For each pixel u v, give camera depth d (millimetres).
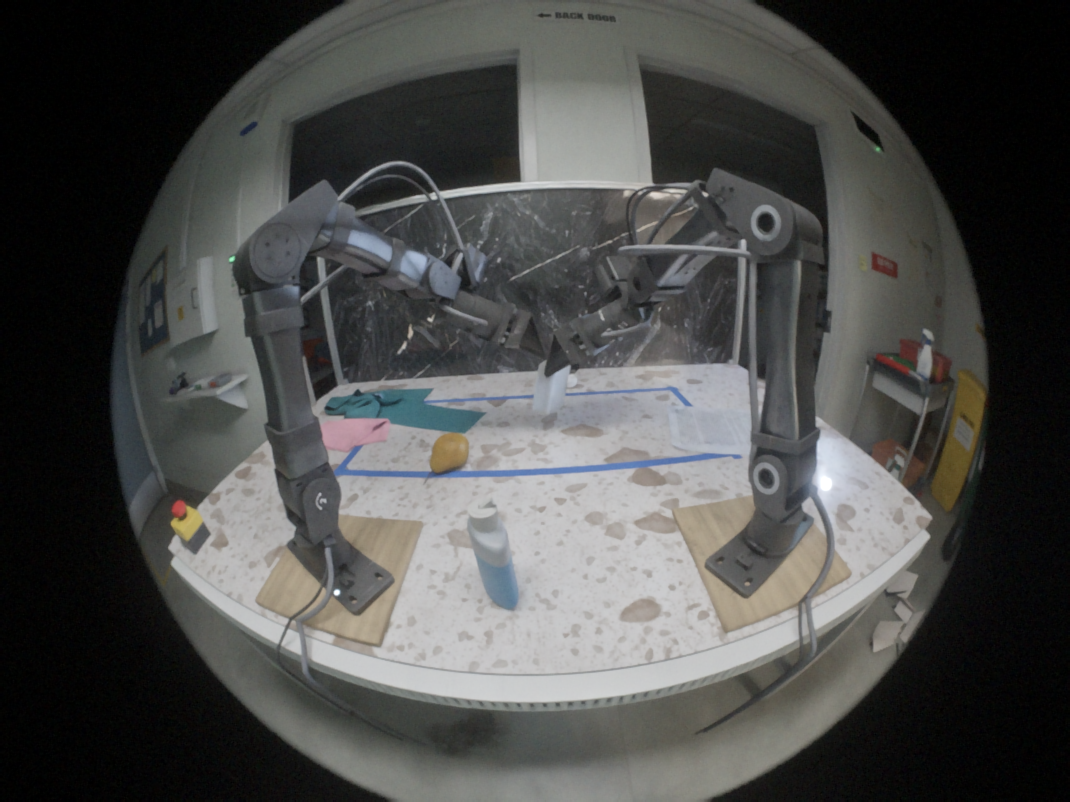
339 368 1046
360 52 626
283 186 869
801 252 231
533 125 847
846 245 993
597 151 896
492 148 2743
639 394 867
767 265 271
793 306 256
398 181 3331
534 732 627
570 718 676
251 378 1100
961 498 696
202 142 518
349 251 312
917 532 246
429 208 879
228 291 945
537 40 705
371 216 872
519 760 519
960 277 712
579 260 957
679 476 526
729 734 485
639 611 301
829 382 1254
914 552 219
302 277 3214
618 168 920
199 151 527
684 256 383
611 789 378
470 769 463
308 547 288
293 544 351
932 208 775
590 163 912
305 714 461
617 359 1074
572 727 642
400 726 581
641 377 989
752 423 323
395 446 659
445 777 407
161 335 925
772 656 225
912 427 1454
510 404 845
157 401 1077
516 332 556
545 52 731
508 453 628
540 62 750
